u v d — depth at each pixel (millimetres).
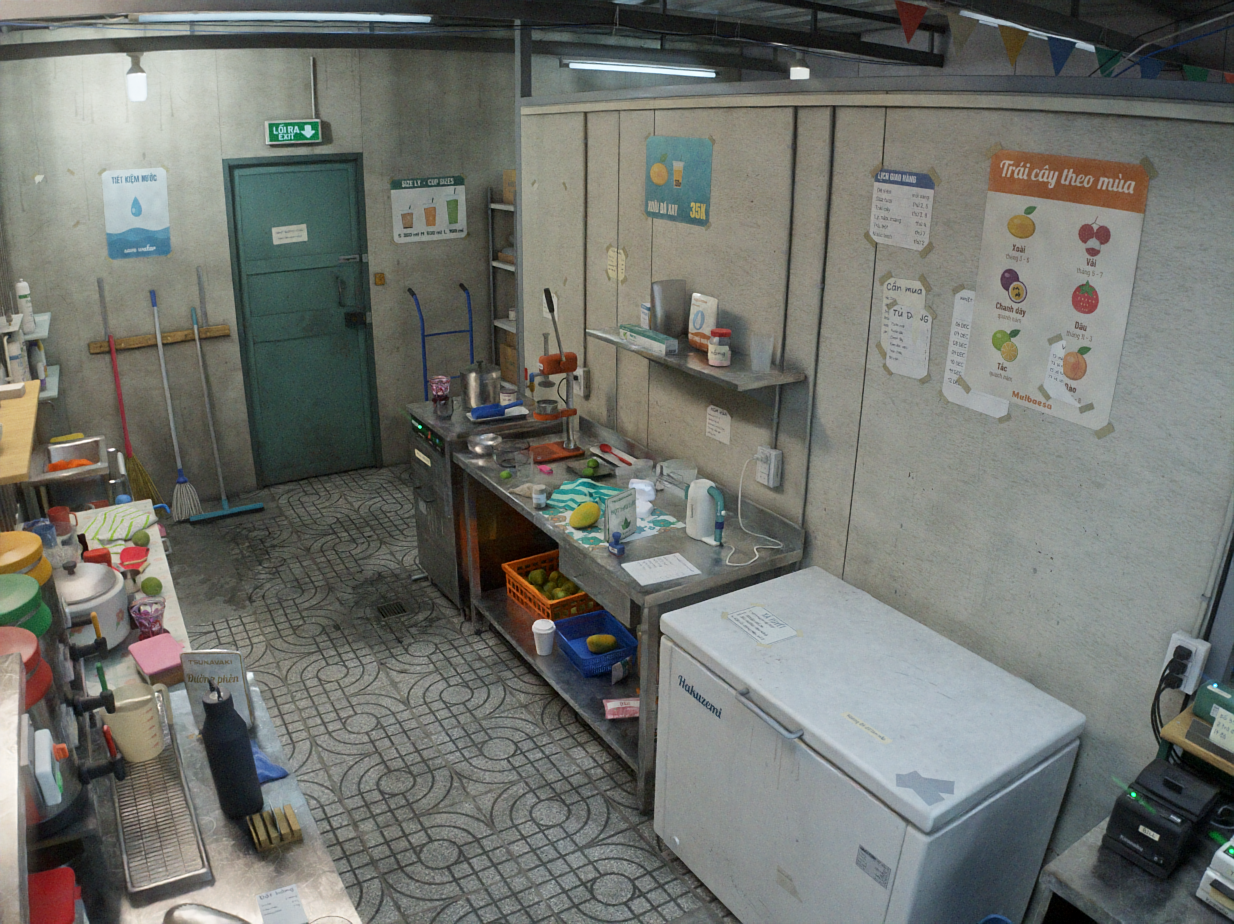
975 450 2255
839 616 2463
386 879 2595
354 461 5867
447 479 3828
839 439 2679
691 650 2363
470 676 3666
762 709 2164
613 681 3302
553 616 3618
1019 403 2113
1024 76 1912
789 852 2147
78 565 2302
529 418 3943
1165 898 1375
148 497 5020
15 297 4415
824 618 2453
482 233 5828
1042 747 1906
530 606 3840
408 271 5638
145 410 5003
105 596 2227
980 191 2090
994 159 2034
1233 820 1541
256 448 5450
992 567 2270
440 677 3653
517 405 3966
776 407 2881
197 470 5282
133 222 4649
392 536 4935
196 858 1547
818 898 2074
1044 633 2158
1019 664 2240
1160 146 1677
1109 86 1740
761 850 2252
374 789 2985
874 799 1855
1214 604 1757
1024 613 2203
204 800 1707
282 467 5614
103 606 2219
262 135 4889
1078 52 4247
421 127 5383
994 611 2286
